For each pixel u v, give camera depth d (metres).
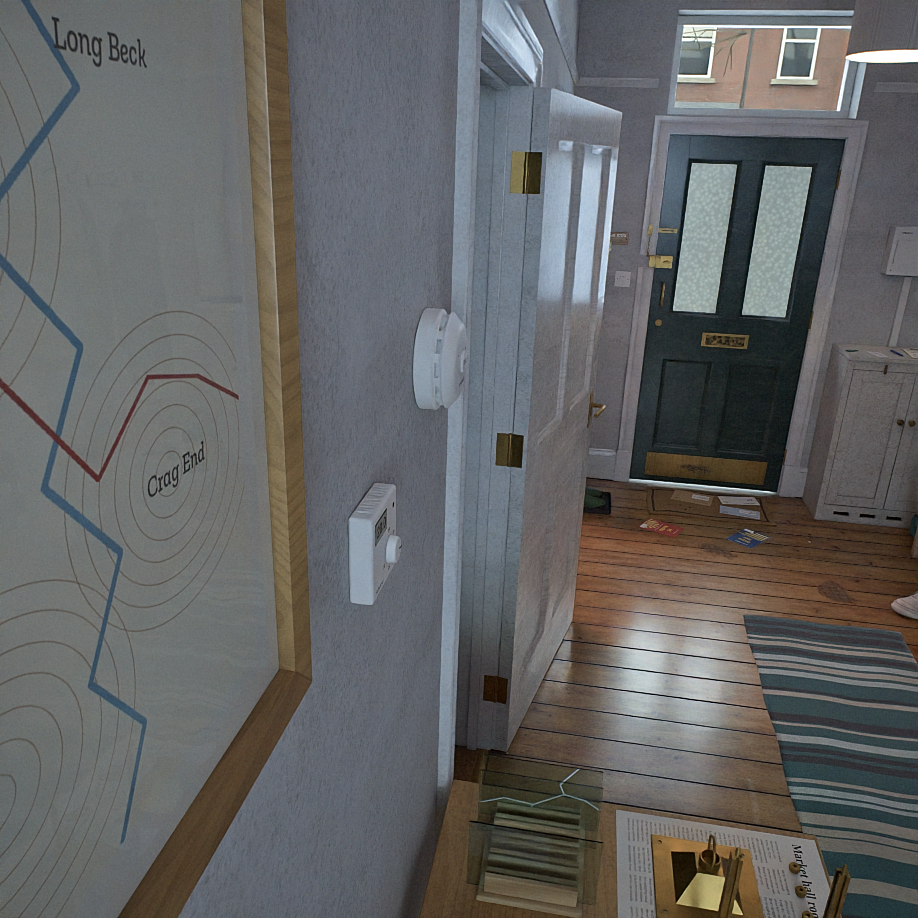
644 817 1.353
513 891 1.184
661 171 4.289
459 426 1.196
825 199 4.211
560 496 2.757
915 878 2.206
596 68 4.181
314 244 0.564
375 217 0.710
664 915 1.173
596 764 2.593
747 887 1.224
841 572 3.903
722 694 2.961
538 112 1.928
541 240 2.029
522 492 2.283
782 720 2.826
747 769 2.594
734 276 4.425
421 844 1.324
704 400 4.706
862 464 4.346
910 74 3.947
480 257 2.076
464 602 2.454
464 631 2.491
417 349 0.909
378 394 0.777
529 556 2.539
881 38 2.562
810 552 4.099
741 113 4.277
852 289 4.340
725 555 4.035
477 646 2.488
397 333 0.831
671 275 4.482
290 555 0.490
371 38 0.650
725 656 3.194
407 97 0.783
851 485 4.397
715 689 2.989
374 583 0.733
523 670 2.662
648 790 2.491
